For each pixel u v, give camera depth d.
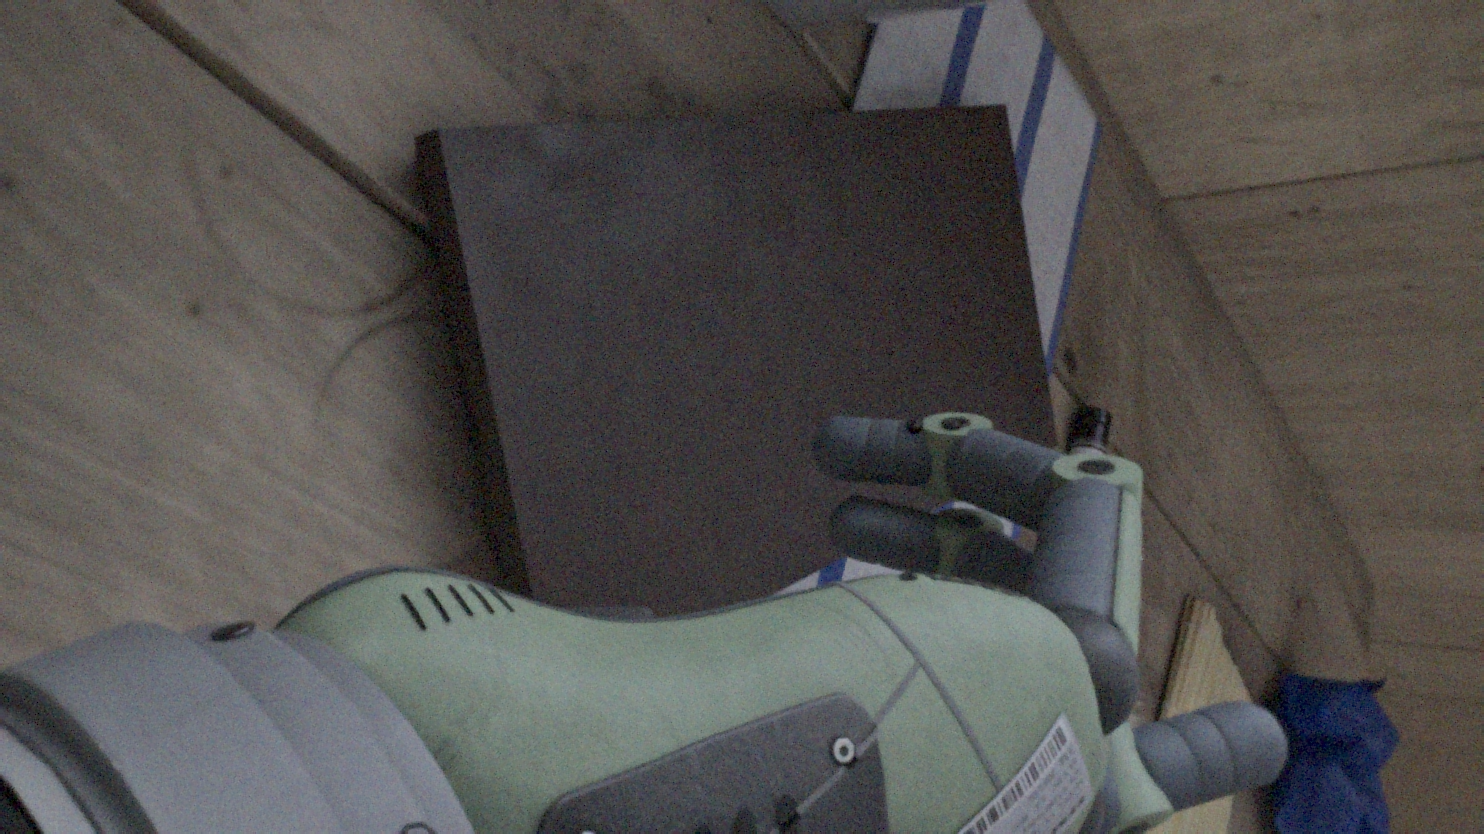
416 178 0.296
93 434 0.235
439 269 0.299
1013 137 0.537
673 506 0.329
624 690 0.130
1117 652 0.163
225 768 0.098
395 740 0.112
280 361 0.265
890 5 0.458
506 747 0.121
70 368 0.232
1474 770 1.383
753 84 0.400
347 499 0.277
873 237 0.409
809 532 0.373
